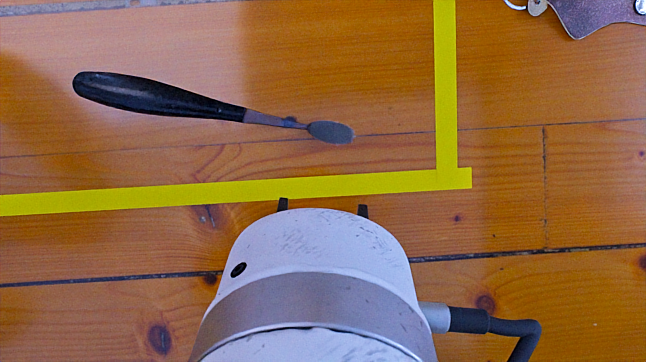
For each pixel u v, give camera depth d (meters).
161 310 0.322
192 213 0.314
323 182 0.313
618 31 0.305
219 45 0.302
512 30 0.304
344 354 0.104
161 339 0.324
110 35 0.300
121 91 0.287
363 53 0.304
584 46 0.305
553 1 0.296
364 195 0.315
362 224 0.174
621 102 0.310
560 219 0.319
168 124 0.307
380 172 0.313
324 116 0.308
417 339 0.122
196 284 0.320
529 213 0.318
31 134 0.307
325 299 0.118
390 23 0.302
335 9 0.300
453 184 0.314
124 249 0.316
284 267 0.130
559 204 0.317
